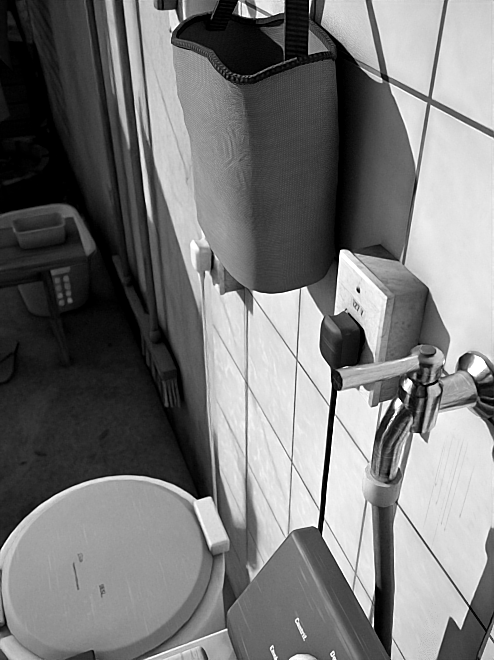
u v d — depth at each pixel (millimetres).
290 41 541
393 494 527
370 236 620
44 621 993
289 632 598
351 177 631
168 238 1550
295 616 597
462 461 557
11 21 4176
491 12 416
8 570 1064
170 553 1081
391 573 596
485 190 456
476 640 602
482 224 466
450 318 527
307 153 585
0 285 2302
